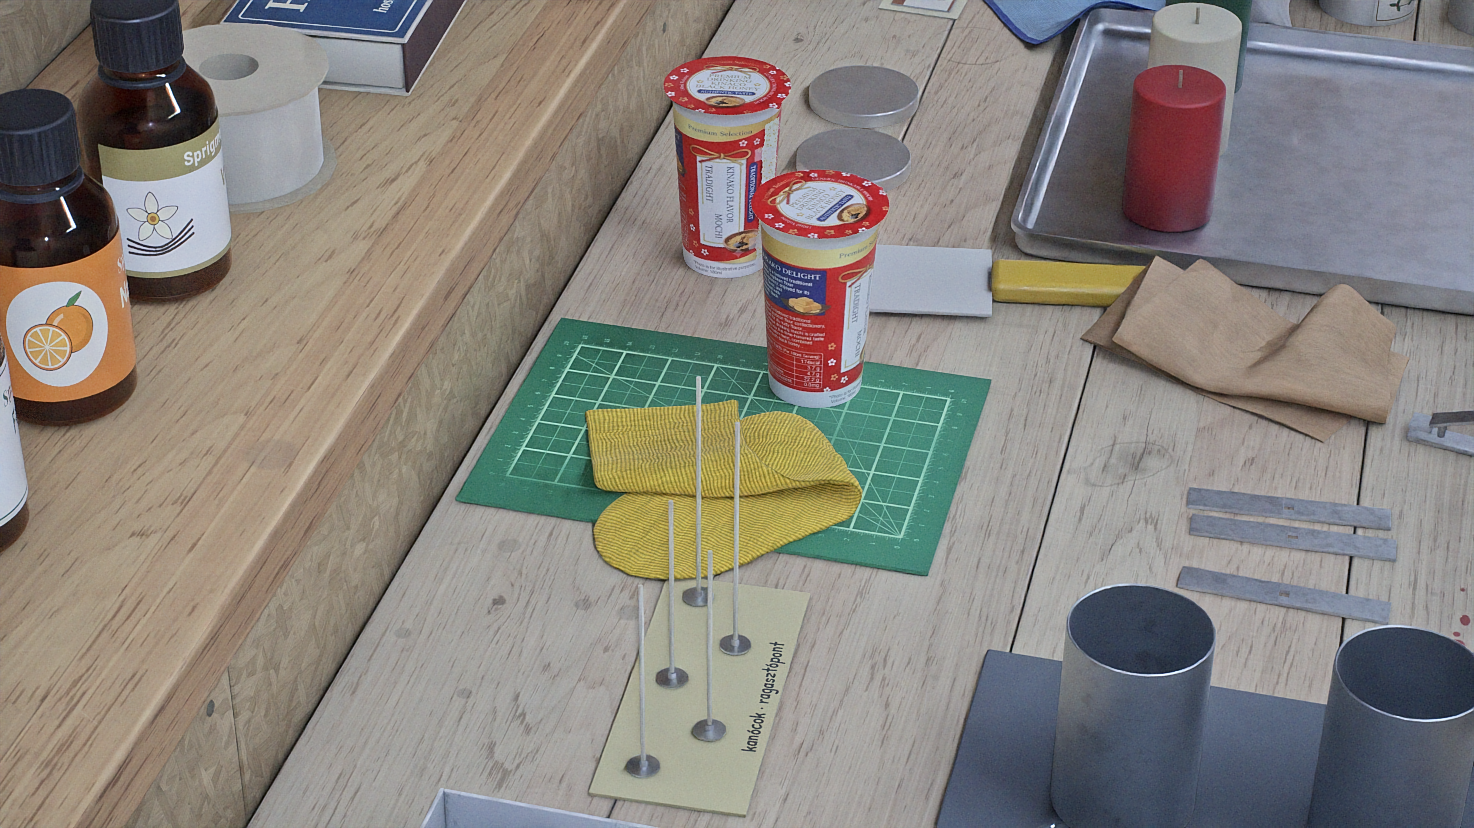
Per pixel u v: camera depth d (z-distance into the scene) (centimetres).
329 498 74.2
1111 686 114.0
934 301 154.8
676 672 128.2
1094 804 117.7
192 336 78.0
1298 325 148.5
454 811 117.2
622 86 164.0
